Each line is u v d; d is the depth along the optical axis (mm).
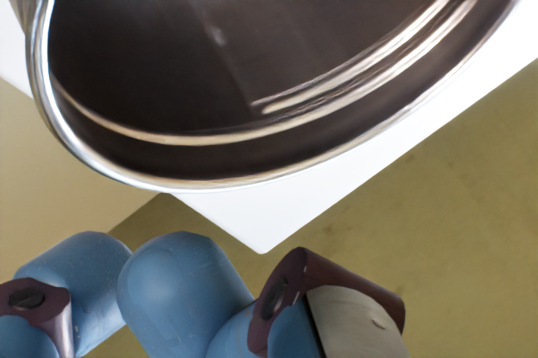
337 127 247
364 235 1559
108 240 237
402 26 250
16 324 212
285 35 262
